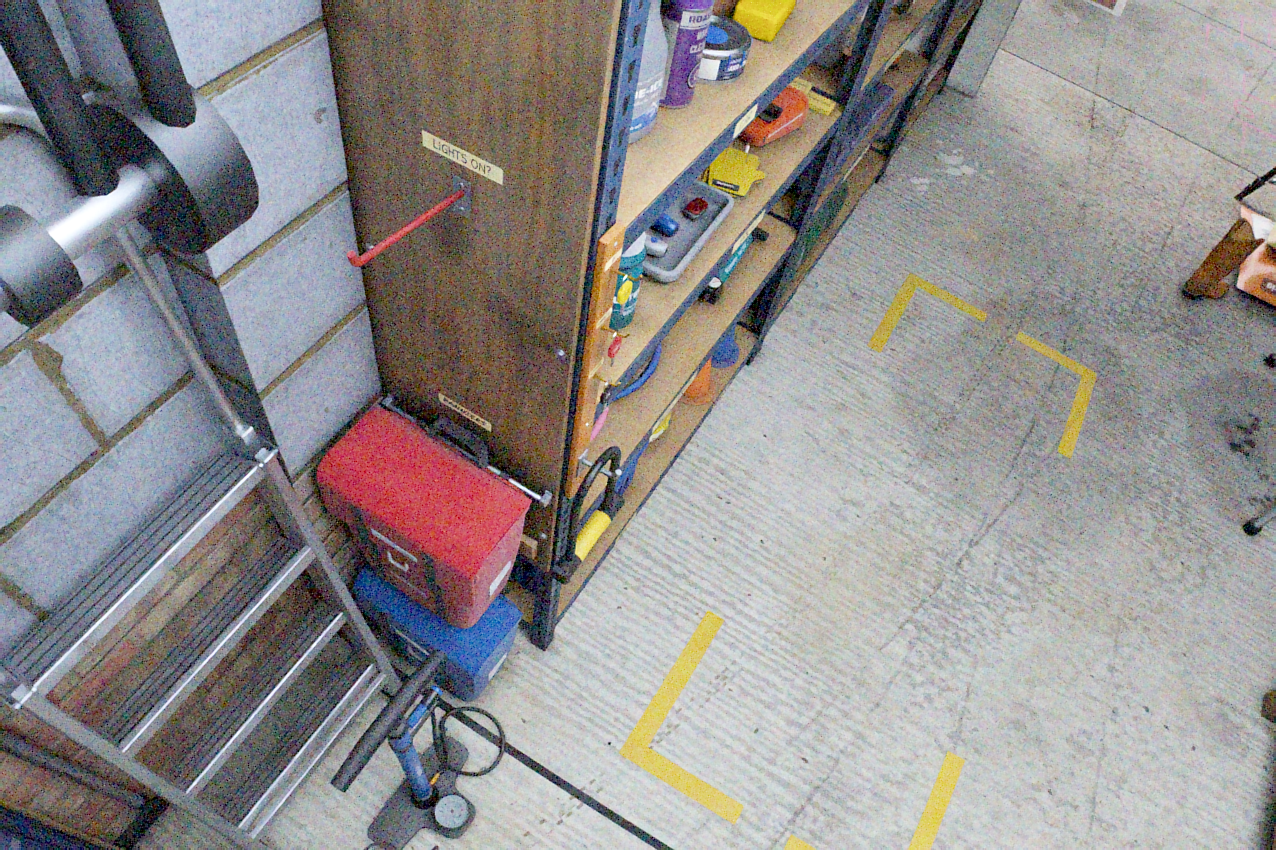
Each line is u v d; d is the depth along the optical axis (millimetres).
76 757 1308
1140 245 3221
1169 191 3477
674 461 2263
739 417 2455
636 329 1391
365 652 1667
